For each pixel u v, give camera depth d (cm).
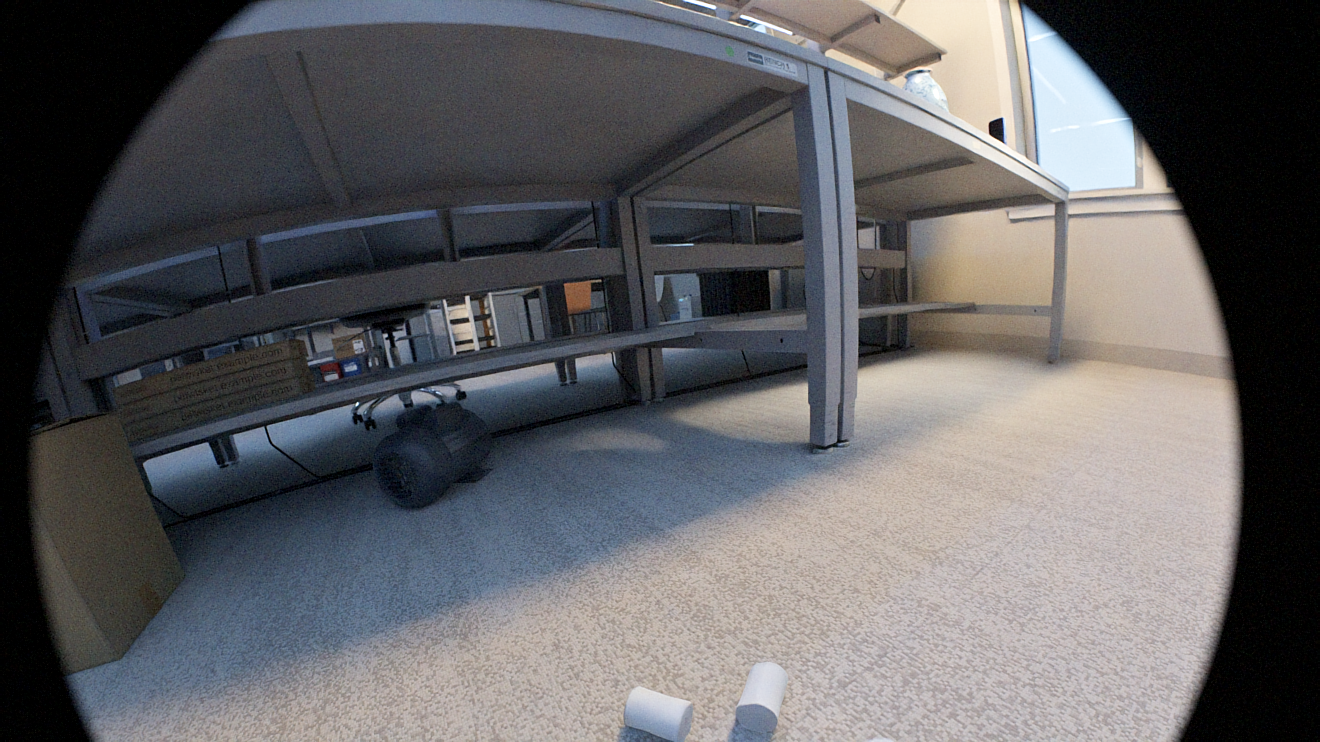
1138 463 65.5
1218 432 71.6
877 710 33.5
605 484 92.5
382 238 149.8
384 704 40.3
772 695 33.6
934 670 36.0
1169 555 40.6
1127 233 137.7
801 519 67.5
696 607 50.9
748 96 79.0
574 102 76.1
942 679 34.8
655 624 48.9
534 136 89.7
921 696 33.7
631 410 159.6
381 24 37.4
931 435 96.2
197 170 59.8
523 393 238.9
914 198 175.6
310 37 35.4
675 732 32.5
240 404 90.1
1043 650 34.4
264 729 36.6
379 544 77.2
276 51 35.4
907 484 73.7
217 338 95.6
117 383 232.6
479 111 72.9
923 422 106.3
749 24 284.8
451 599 58.0
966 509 62.2
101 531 49.3
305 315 105.8
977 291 213.4
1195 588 34.3
